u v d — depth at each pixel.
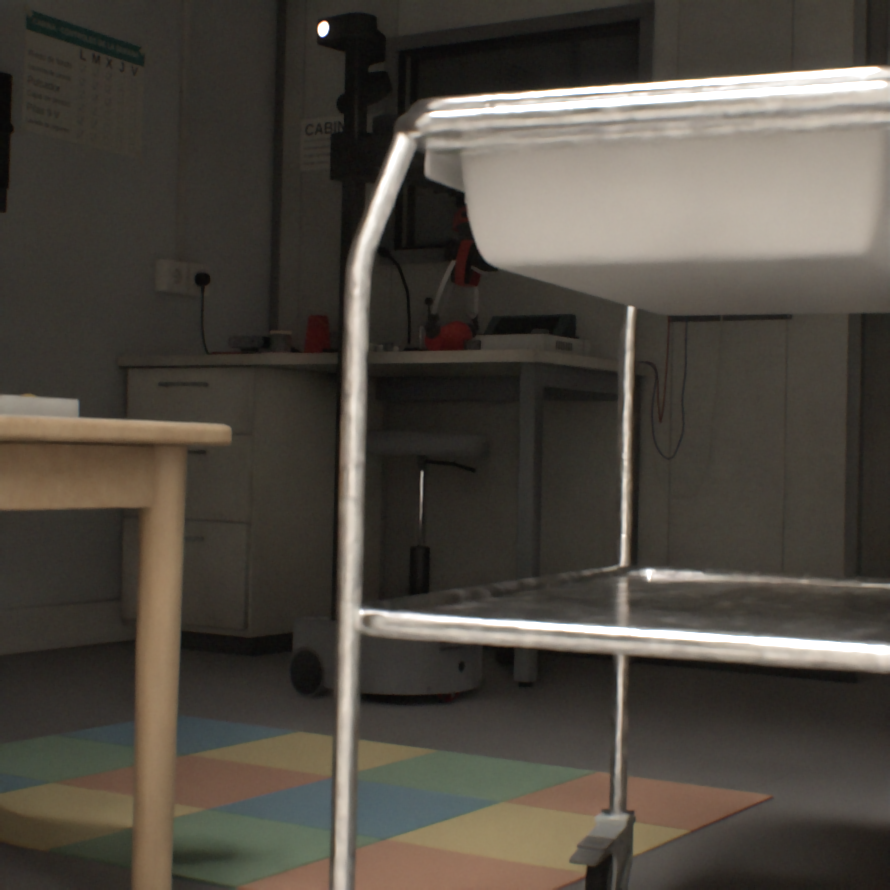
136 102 4.434
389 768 2.670
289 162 4.823
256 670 3.868
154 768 1.672
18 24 4.084
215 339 4.714
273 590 4.175
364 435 1.271
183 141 4.569
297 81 4.817
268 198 4.910
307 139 4.788
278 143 4.842
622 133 1.240
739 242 1.245
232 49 4.767
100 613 4.321
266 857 2.064
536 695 3.568
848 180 1.202
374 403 4.540
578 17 4.323
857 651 1.104
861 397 3.914
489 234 1.323
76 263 4.256
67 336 4.231
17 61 4.083
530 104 1.241
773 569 4.005
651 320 4.197
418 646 3.363
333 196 4.734
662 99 1.197
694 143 1.245
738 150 1.232
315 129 4.774
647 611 1.403
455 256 3.798
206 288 4.616
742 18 4.092
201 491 4.171
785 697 3.627
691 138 1.235
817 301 1.547
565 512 4.309
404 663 3.356
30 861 2.038
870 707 3.507
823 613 1.423
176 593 1.684
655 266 1.301
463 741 2.970
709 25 4.138
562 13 4.360
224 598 4.121
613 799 1.848
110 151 4.353
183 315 4.600
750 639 1.135
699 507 4.112
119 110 4.380
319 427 4.331
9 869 1.997
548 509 4.335
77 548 4.266
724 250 1.253
